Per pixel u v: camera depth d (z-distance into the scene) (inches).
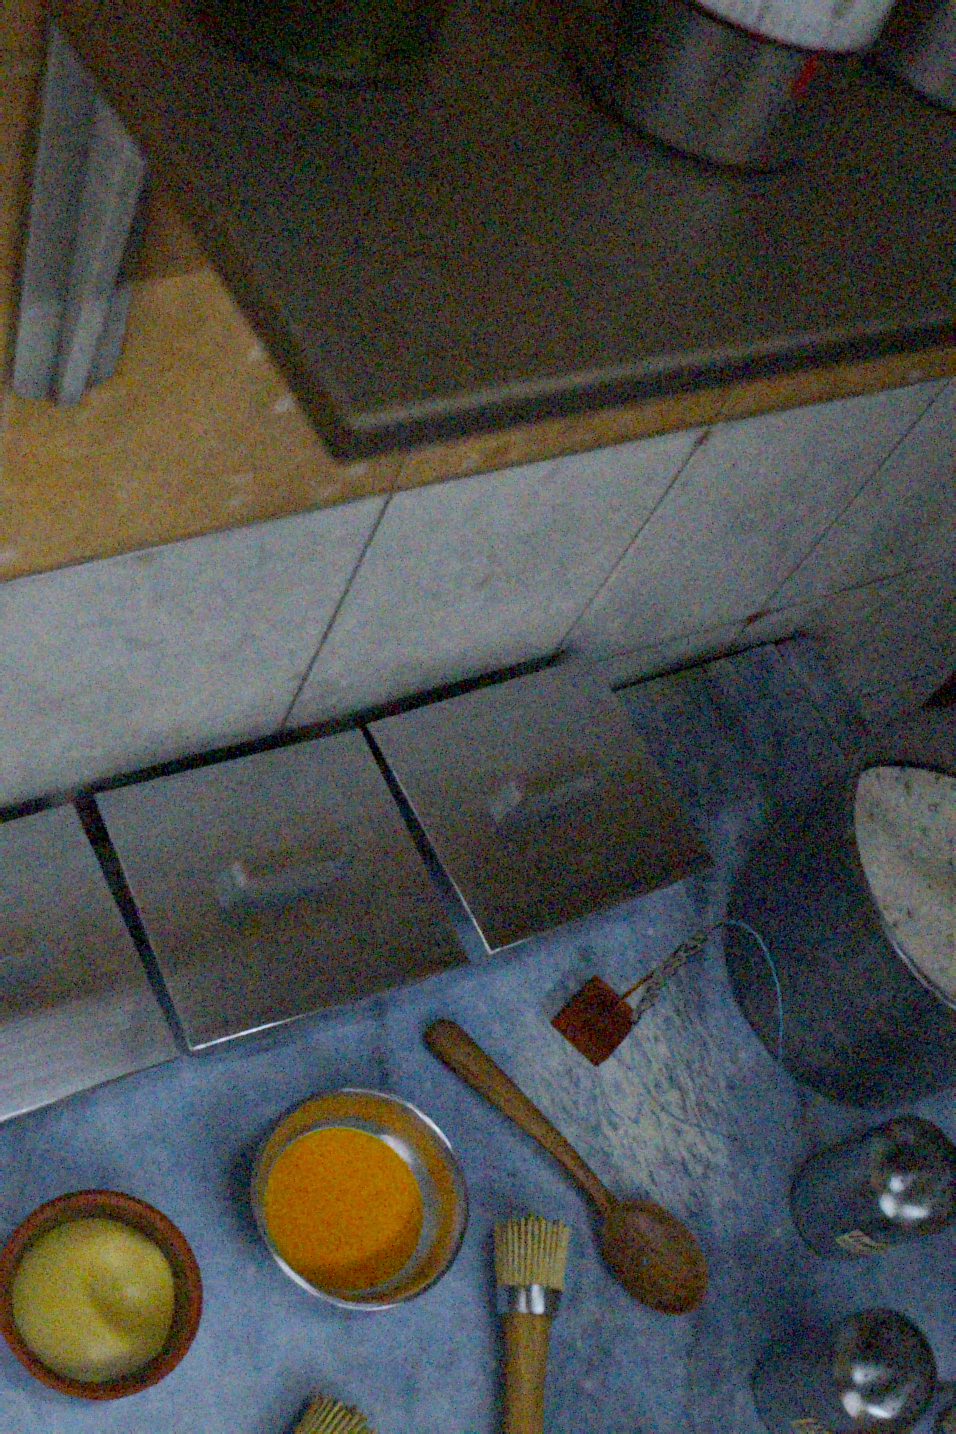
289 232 10.33
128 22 11.58
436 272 10.26
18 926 30.57
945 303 10.87
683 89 10.87
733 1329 31.12
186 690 30.69
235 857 31.77
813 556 36.71
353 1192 31.48
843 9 9.81
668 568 33.96
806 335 10.40
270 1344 30.48
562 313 10.18
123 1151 32.42
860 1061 32.00
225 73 11.31
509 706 34.36
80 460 22.45
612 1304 31.31
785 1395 29.04
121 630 27.51
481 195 10.80
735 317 10.39
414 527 27.90
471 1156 32.90
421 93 11.44
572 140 11.34
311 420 9.87
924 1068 30.87
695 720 39.62
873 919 29.30
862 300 10.72
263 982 30.35
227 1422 29.59
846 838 30.25
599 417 26.57
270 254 10.18
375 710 35.22
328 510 26.24
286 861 30.56
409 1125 31.50
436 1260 30.03
